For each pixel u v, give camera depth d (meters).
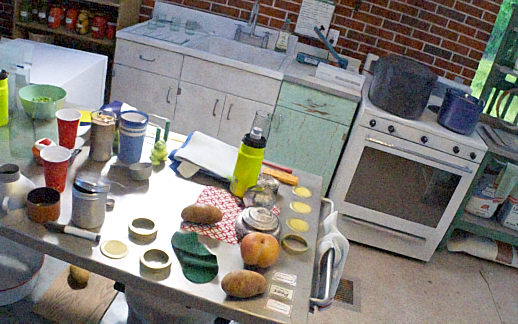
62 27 3.057
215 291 0.931
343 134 2.614
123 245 0.985
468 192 2.690
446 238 2.865
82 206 0.973
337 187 2.590
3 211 0.948
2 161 1.151
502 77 2.803
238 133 2.747
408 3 2.747
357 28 2.892
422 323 2.257
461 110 2.298
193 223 1.122
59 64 2.086
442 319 2.314
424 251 2.678
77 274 1.605
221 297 0.919
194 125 2.781
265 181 1.340
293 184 1.416
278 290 0.977
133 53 2.645
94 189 0.965
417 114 2.351
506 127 2.926
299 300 0.963
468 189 2.690
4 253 1.672
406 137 2.381
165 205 1.164
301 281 1.021
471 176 2.392
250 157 1.215
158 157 1.324
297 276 1.034
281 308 0.929
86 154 1.292
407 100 2.288
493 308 2.483
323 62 2.818
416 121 2.366
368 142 2.432
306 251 1.115
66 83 1.912
